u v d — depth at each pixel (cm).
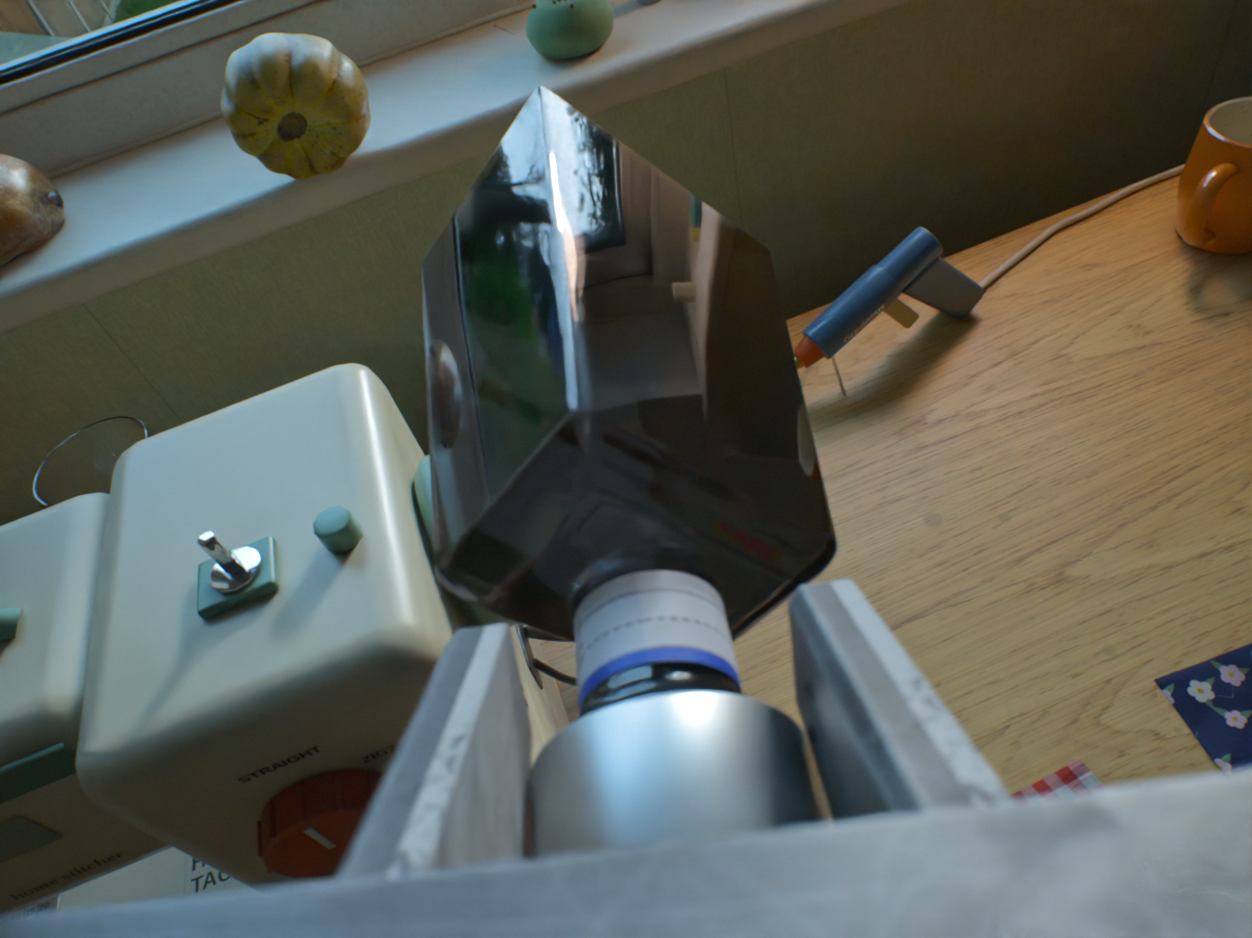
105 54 65.1
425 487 27.2
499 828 9.4
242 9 66.2
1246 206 61.0
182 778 22.0
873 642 9.5
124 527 27.2
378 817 7.5
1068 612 48.6
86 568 26.9
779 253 81.1
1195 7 77.7
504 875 5.1
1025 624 48.6
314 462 27.4
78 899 41.1
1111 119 83.6
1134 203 71.5
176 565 25.6
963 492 55.5
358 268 67.6
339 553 24.5
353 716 22.5
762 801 9.6
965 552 52.5
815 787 10.6
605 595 13.0
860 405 62.5
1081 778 42.2
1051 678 46.2
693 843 5.1
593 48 62.6
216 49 66.9
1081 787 42.1
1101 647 46.8
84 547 27.5
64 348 63.9
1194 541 49.9
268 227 60.0
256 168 61.7
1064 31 74.7
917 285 60.7
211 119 69.9
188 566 25.4
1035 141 82.3
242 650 22.9
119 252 58.0
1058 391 59.6
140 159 67.6
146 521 27.2
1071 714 44.8
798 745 10.8
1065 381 60.0
